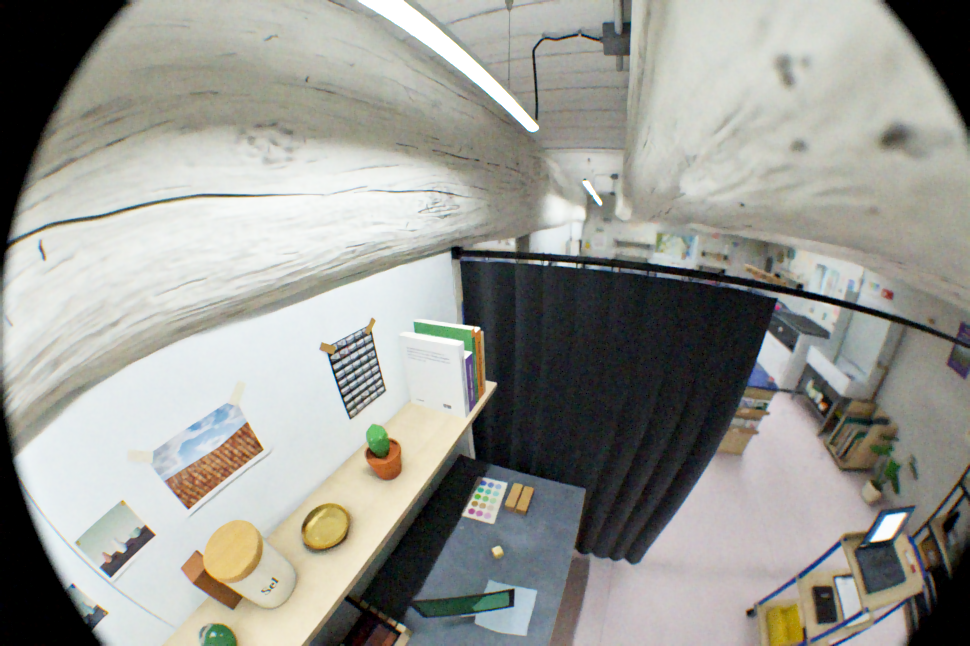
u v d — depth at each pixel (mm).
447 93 667
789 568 1038
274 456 443
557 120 1182
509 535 920
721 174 245
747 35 67
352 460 628
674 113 229
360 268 595
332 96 356
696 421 879
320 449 559
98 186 91
